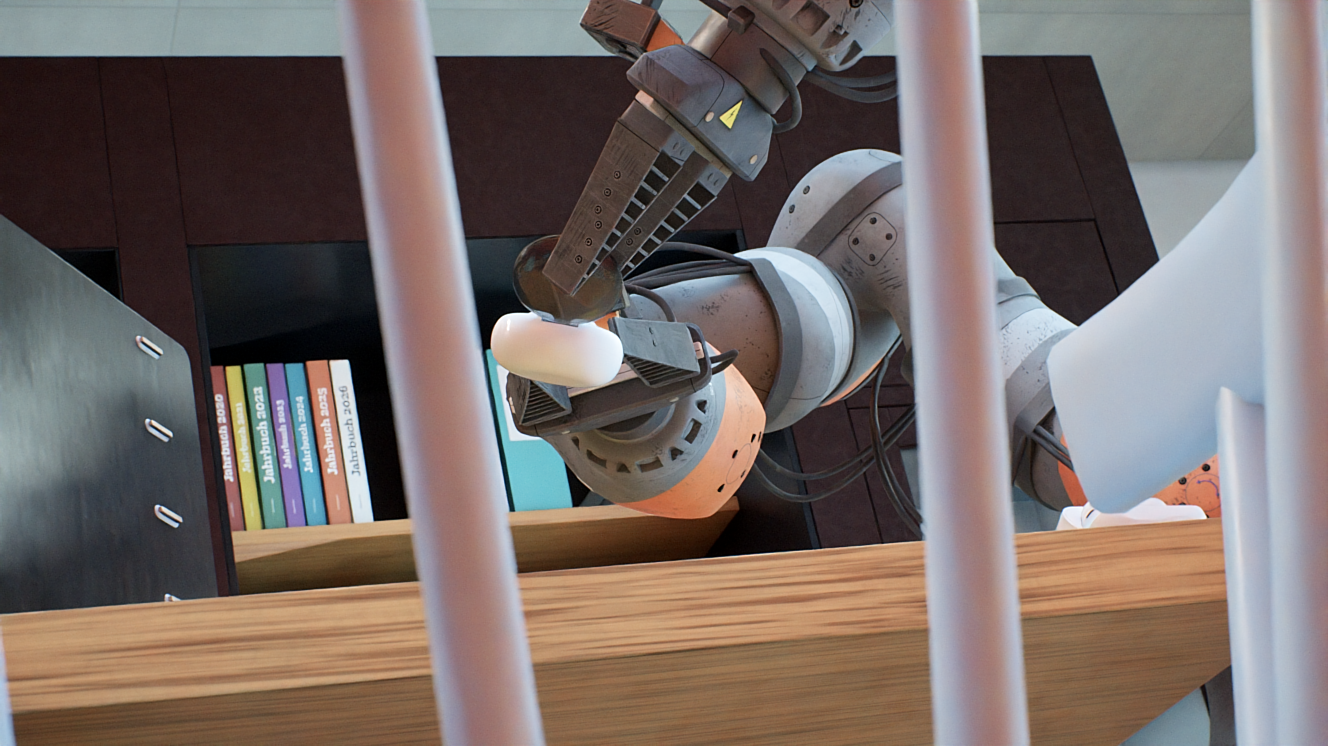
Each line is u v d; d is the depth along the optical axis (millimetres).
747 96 1207
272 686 831
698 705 955
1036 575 946
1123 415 709
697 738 1000
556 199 3248
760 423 1601
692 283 1699
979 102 380
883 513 3153
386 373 3502
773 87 1207
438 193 343
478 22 4421
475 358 342
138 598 1292
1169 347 691
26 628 816
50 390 1269
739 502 3347
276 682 832
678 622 890
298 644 842
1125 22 4894
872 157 1886
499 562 335
